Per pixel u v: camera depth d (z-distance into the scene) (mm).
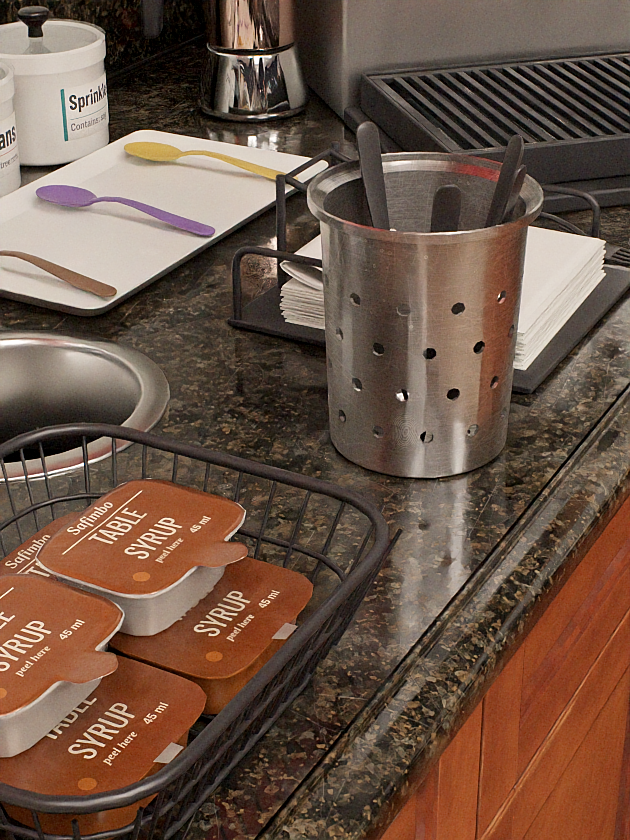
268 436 836
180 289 1005
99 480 797
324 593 709
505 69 1284
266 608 646
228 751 615
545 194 1111
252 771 605
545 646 894
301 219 1110
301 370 903
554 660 901
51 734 578
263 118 1295
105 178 1176
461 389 772
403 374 766
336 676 656
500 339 773
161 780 513
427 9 1274
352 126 1274
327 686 650
